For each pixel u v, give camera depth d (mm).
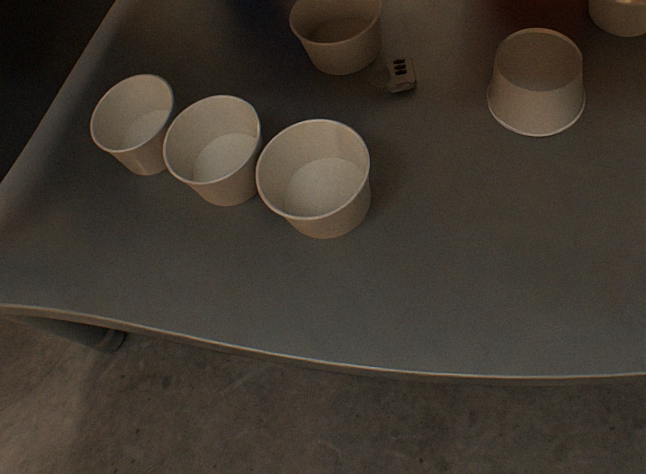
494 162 489
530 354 367
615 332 374
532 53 514
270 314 388
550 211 452
